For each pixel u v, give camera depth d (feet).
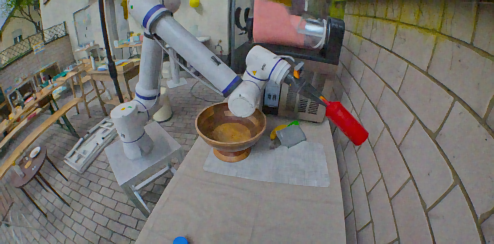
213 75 1.979
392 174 1.511
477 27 0.430
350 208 2.297
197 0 9.203
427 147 1.052
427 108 1.106
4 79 5.015
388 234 1.243
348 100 3.302
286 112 3.369
